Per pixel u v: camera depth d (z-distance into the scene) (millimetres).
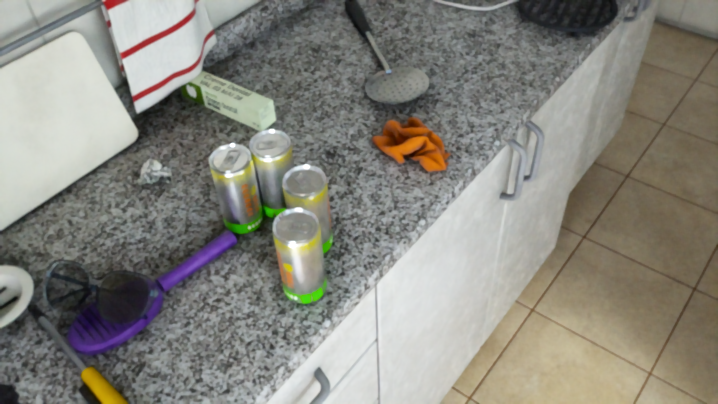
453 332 1345
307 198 773
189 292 821
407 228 884
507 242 1386
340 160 982
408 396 1279
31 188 918
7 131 887
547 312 1832
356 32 1227
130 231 895
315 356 852
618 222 2056
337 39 1212
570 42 1182
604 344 1756
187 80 1056
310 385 879
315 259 752
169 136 1033
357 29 1234
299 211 755
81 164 964
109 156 993
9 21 866
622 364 1714
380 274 847
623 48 1738
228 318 792
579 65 1171
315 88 1109
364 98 1086
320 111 1065
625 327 1791
